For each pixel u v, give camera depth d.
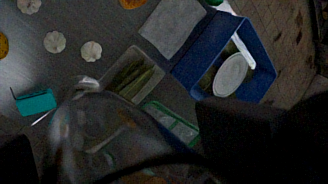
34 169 0.054
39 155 1.537
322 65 3.125
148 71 0.632
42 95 0.552
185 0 0.671
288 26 2.446
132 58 0.654
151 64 0.684
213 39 0.663
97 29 0.594
